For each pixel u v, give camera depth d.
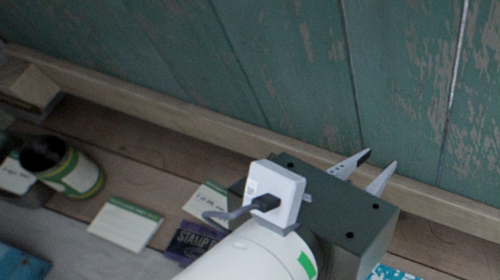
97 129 0.868
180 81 0.680
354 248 0.343
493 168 0.584
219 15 0.504
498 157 0.557
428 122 0.545
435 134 0.563
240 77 0.607
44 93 0.797
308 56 0.513
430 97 0.500
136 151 0.853
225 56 0.574
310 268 0.332
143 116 0.804
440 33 0.412
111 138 0.862
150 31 0.584
